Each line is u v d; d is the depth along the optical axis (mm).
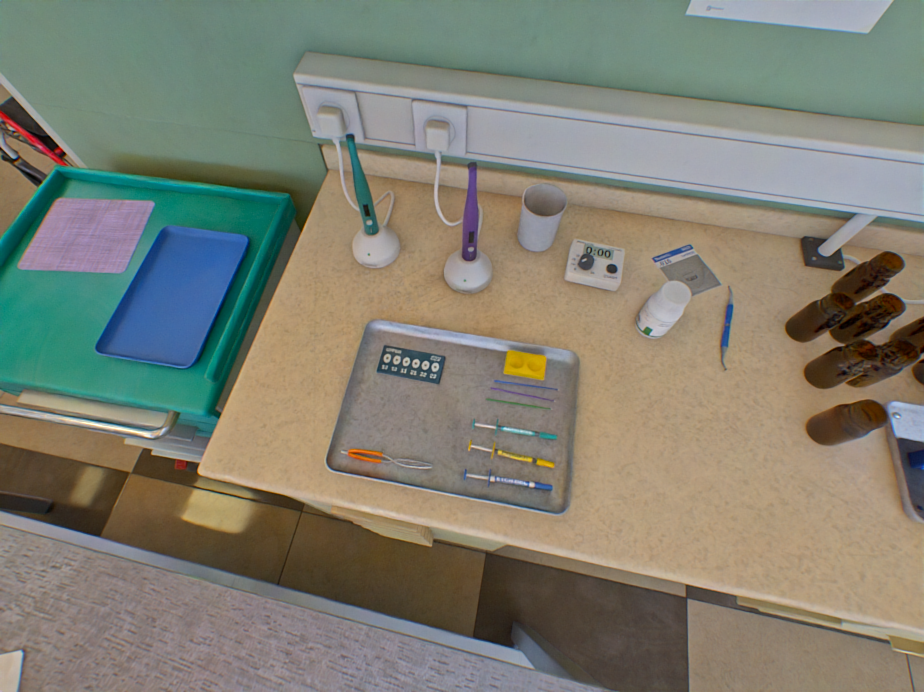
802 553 586
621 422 664
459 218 836
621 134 648
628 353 713
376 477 625
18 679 556
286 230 918
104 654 568
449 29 625
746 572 577
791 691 1250
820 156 617
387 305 756
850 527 599
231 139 890
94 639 575
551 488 613
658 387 688
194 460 1199
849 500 614
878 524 601
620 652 1293
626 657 1287
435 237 817
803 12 528
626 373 698
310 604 1148
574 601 1350
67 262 867
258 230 898
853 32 535
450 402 677
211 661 564
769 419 664
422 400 679
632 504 614
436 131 668
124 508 1476
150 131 916
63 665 564
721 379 693
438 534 1130
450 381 692
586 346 719
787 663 1278
